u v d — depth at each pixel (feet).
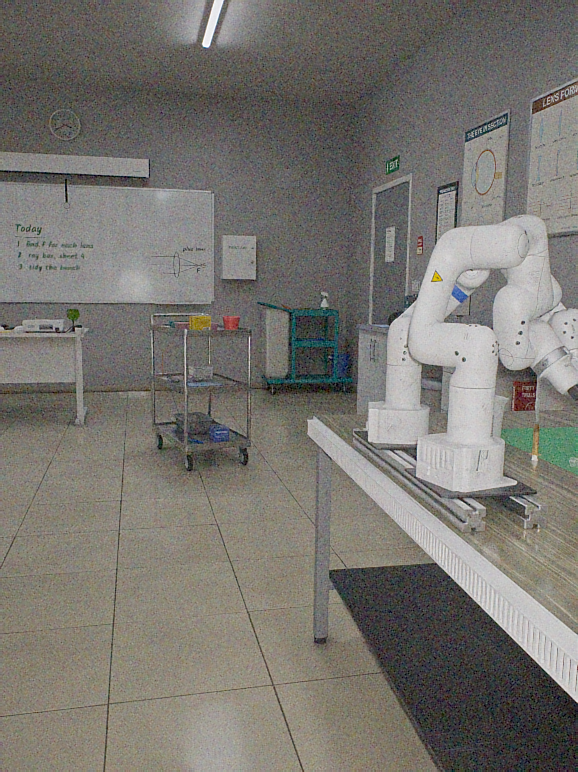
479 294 15.719
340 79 21.605
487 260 4.086
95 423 18.526
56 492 12.297
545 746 4.437
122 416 19.571
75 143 22.797
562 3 12.497
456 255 4.198
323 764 5.347
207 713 5.969
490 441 3.972
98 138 22.928
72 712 5.962
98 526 10.583
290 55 19.441
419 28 17.316
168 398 22.844
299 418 19.608
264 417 19.697
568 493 4.362
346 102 24.254
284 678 6.521
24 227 22.784
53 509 11.366
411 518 3.976
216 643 7.147
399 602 6.457
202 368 15.393
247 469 14.020
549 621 2.685
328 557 7.030
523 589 2.948
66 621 7.574
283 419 19.432
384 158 21.465
